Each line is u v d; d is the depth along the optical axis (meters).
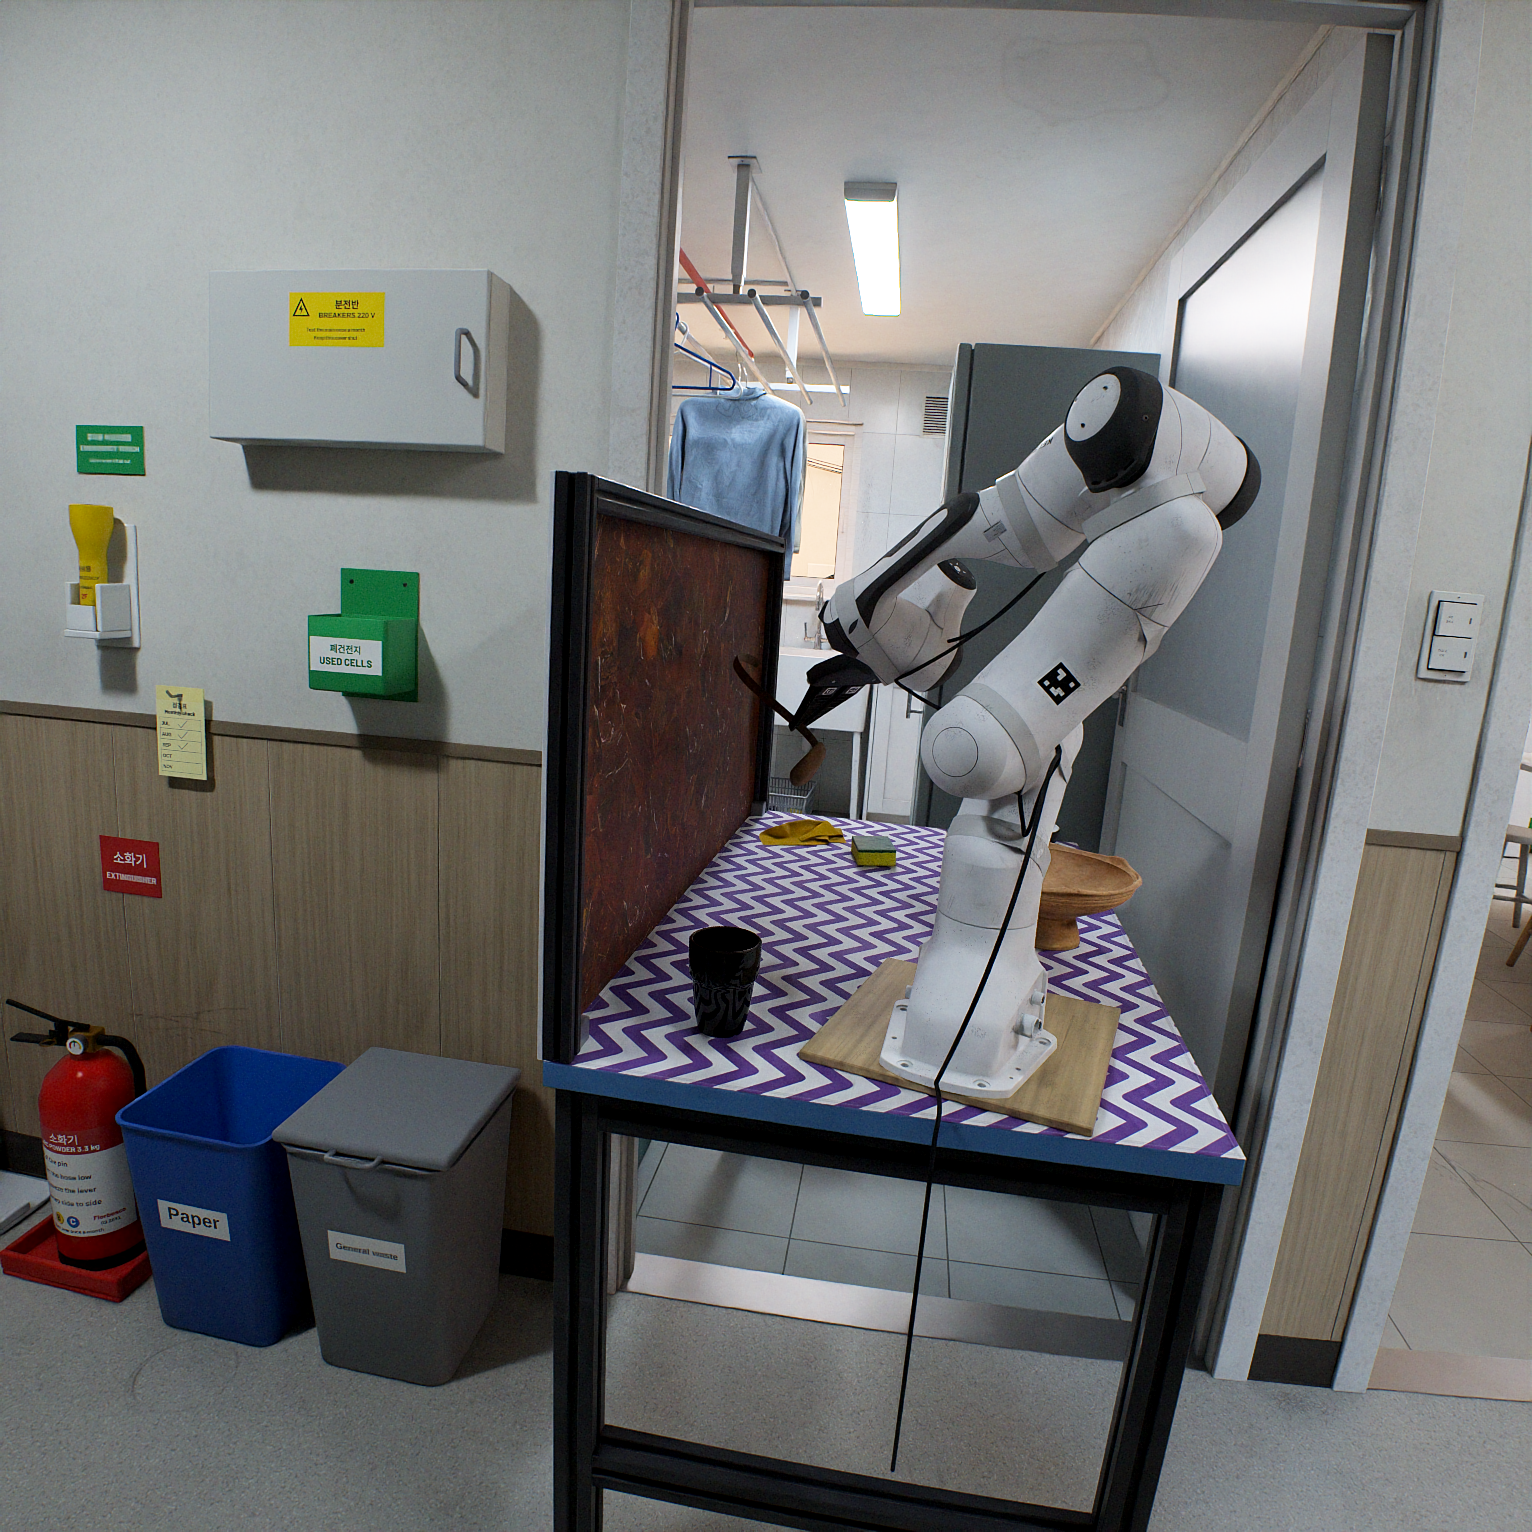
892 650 1.171
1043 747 0.929
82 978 1.652
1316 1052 1.377
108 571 1.498
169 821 1.569
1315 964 1.354
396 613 1.447
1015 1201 1.943
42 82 1.374
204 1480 1.190
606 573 1.012
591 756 1.023
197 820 1.561
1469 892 1.308
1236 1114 1.727
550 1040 0.956
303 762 1.516
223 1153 1.335
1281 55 1.797
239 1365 1.383
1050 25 1.785
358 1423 1.308
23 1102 1.724
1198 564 0.862
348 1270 1.348
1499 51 1.126
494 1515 1.191
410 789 1.499
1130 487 0.885
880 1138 0.919
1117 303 3.507
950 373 4.740
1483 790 1.281
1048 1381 1.479
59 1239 1.517
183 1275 1.404
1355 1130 1.400
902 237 3.019
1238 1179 0.868
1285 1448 1.361
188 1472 1.198
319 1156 1.306
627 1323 1.547
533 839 1.487
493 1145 1.456
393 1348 1.373
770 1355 1.502
